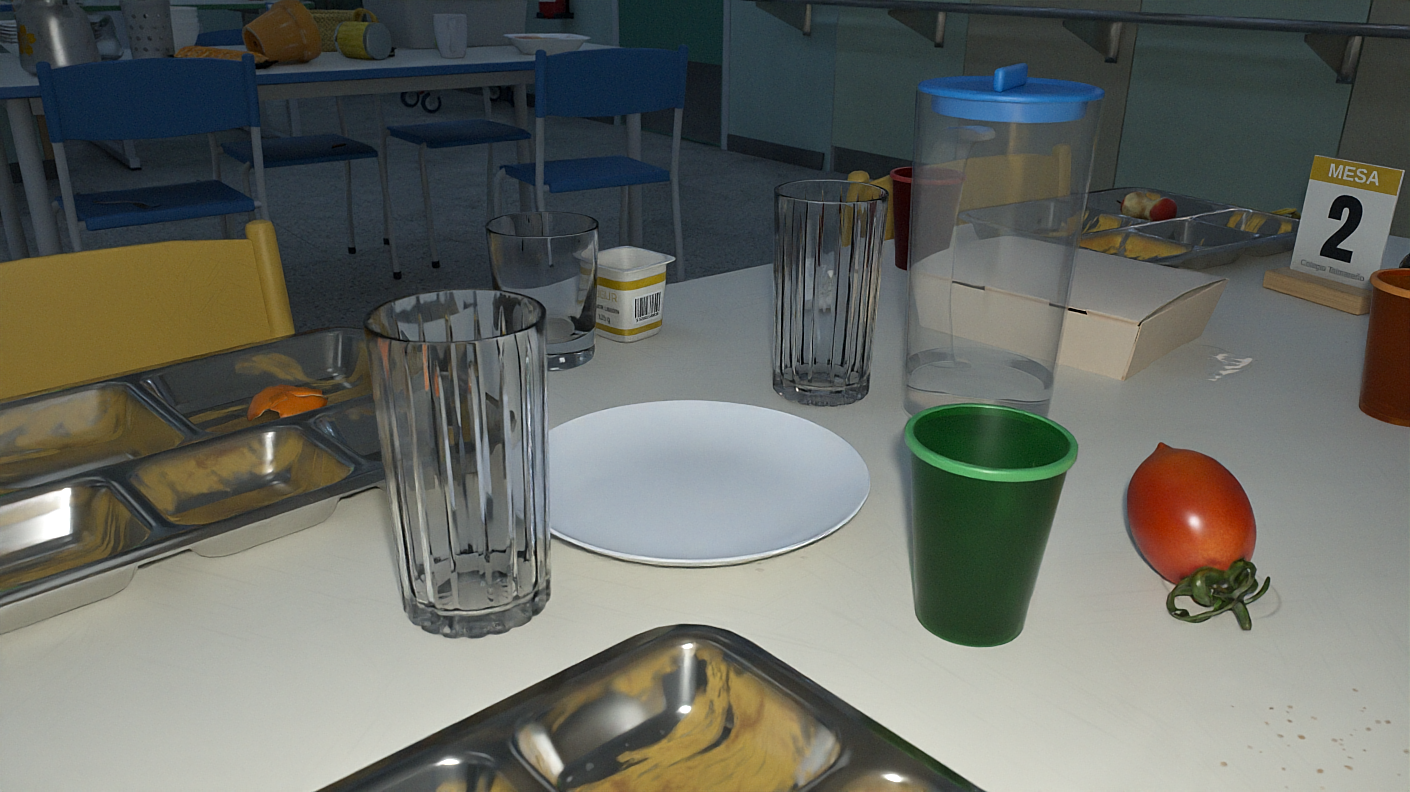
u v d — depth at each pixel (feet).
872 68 14.616
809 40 15.449
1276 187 10.759
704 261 10.998
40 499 1.814
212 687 1.489
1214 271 3.582
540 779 1.193
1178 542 1.658
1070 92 2.109
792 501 1.970
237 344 3.167
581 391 2.521
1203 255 3.413
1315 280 3.278
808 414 2.411
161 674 1.514
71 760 1.351
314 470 2.015
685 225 12.470
